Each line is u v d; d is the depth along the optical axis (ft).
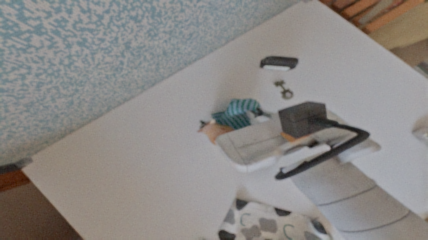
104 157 1.173
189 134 1.204
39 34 0.473
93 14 0.508
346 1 1.925
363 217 0.404
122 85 0.994
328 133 0.661
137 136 1.199
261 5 1.070
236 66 1.295
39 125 0.882
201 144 1.192
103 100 1.028
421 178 1.162
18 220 2.335
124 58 0.779
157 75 1.138
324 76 1.285
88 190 1.136
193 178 1.153
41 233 2.408
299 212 1.120
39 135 0.975
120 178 1.150
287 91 1.241
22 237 2.229
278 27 1.354
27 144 0.991
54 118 0.903
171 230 1.097
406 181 1.158
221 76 1.280
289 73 1.287
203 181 1.150
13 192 2.549
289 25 1.358
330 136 0.651
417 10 2.918
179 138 1.199
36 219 2.495
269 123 0.756
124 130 1.206
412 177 1.162
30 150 1.082
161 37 0.792
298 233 1.074
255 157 0.598
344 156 0.470
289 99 1.248
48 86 0.669
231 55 1.310
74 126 1.128
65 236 2.594
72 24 0.500
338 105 1.247
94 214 1.111
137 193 1.134
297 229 1.084
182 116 1.226
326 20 1.367
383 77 1.286
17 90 0.603
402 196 1.141
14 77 0.550
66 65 0.625
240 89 1.263
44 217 2.589
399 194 1.143
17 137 0.868
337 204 0.448
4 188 2.219
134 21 0.619
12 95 0.610
